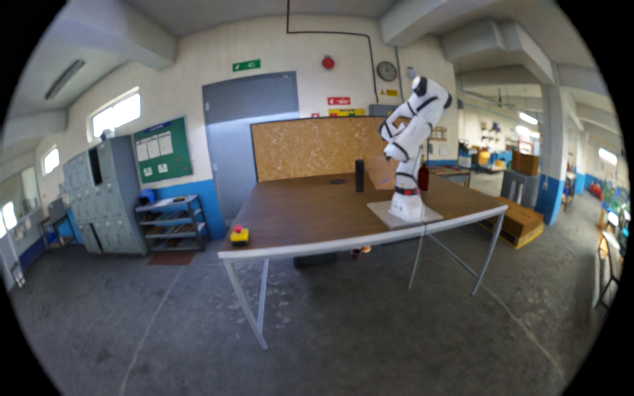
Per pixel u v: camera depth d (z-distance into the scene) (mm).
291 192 1547
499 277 1313
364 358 995
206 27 1642
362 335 1180
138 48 1021
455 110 2421
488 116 5149
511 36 829
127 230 1987
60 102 998
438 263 1783
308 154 1974
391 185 1437
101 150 1565
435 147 2598
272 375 912
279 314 1435
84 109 1561
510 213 1852
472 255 1760
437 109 693
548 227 1694
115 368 564
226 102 2100
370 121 1923
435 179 1638
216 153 2297
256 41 1865
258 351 1092
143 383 585
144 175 2207
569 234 1246
